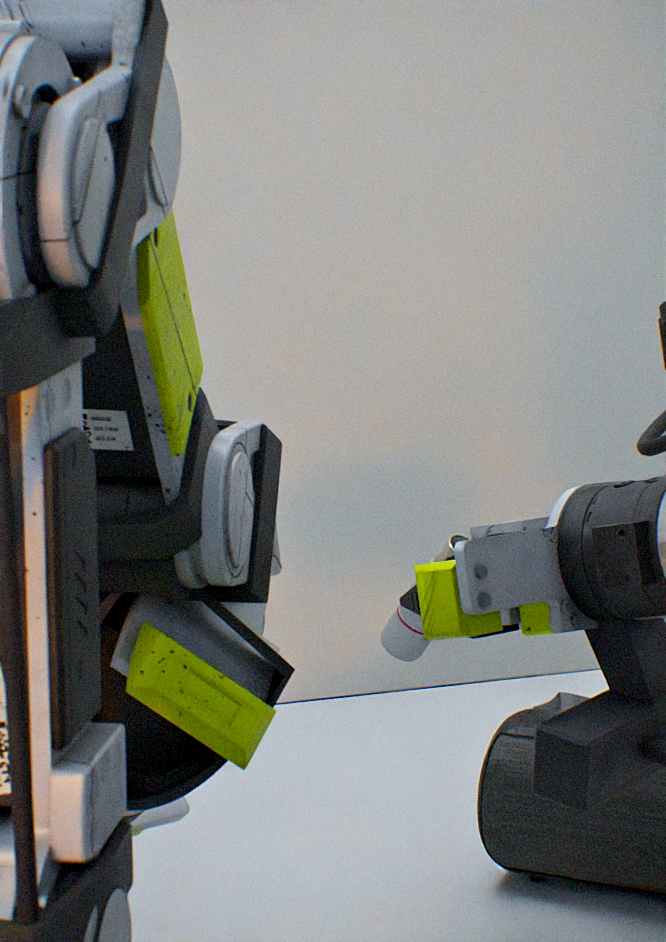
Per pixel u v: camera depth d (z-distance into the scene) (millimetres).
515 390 1427
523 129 1394
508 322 1417
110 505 780
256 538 823
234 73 1340
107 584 796
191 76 1334
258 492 828
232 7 1332
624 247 1427
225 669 831
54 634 635
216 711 793
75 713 649
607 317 1433
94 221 620
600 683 1454
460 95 1380
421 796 1278
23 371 599
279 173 1359
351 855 1202
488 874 1177
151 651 791
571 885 1163
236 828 1238
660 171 1424
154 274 714
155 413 742
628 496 978
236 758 796
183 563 784
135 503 779
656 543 957
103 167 627
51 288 619
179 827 1241
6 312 589
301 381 1388
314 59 1351
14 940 614
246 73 1342
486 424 1426
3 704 640
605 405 1445
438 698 1431
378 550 1423
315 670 1428
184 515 766
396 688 1445
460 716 1400
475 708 1413
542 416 1435
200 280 1359
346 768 1320
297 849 1211
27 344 600
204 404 783
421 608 968
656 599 969
